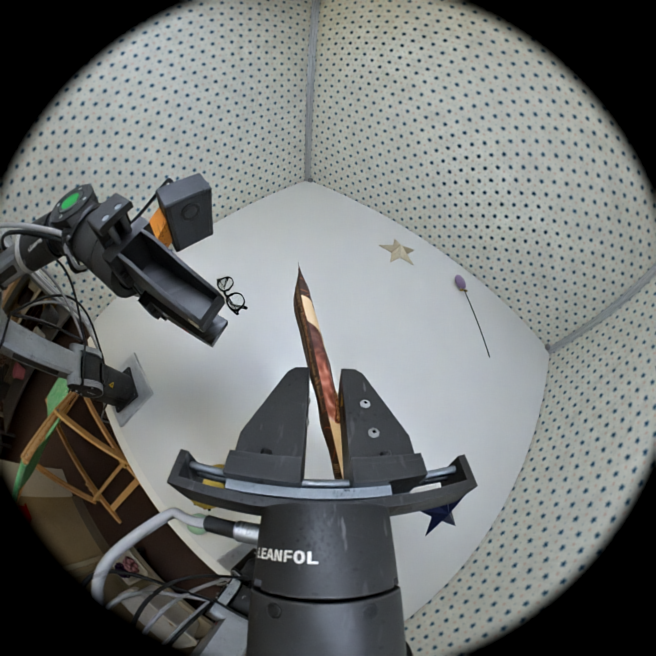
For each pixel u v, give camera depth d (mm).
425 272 607
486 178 387
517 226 405
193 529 220
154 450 325
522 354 494
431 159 462
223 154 497
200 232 182
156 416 362
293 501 69
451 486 71
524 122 191
